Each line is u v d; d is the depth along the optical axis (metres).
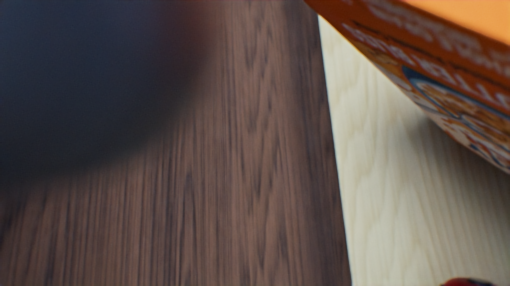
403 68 0.198
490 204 0.354
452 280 0.313
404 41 0.146
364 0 0.129
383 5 0.121
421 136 0.404
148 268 0.281
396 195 0.404
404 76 0.218
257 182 0.402
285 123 0.472
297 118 0.497
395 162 0.413
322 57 0.602
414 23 0.118
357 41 0.210
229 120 0.393
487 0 0.092
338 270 0.478
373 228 0.409
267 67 0.474
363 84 0.457
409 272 0.379
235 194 0.372
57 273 0.234
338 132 0.460
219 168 0.364
